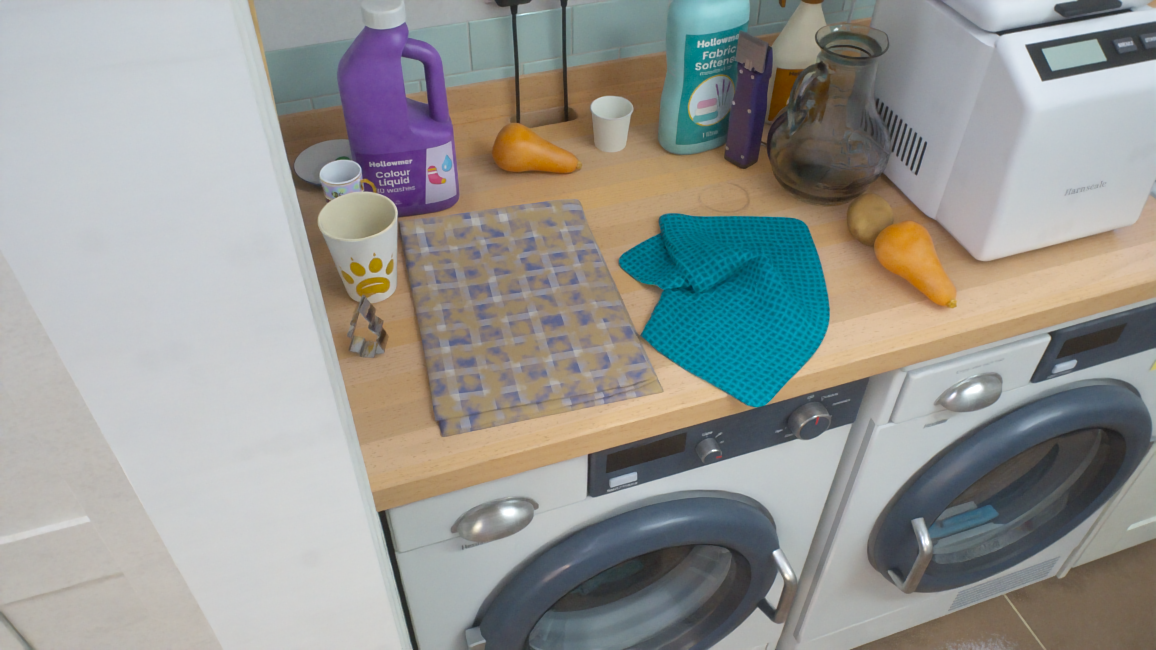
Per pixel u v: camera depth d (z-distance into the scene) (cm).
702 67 121.5
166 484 63.3
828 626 158.9
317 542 73.3
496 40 130.2
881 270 113.6
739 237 117.5
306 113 127.3
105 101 44.6
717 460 113.6
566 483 106.0
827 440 120.3
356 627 83.6
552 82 136.9
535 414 96.2
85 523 85.0
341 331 105.2
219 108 46.7
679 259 110.5
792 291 110.0
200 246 51.7
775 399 102.4
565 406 96.8
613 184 126.0
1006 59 101.1
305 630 81.2
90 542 86.9
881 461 124.9
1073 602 179.9
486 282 110.6
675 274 109.5
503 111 137.5
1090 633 175.3
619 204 122.8
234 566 71.8
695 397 98.5
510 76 134.8
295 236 54.4
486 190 124.8
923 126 116.2
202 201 49.9
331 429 65.2
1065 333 117.4
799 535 136.2
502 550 111.9
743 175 127.8
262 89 51.6
